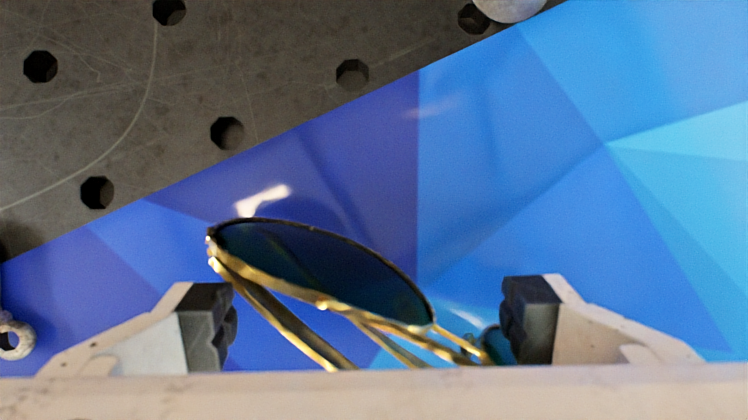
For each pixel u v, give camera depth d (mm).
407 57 160
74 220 153
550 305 103
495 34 160
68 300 150
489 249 155
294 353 151
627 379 66
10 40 156
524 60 160
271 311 122
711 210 159
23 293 150
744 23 163
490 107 159
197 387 67
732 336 156
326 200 155
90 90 155
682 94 161
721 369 69
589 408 61
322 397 64
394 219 155
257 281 99
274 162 155
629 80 161
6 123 154
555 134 159
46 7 157
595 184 158
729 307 157
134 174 154
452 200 156
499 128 158
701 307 156
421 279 154
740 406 61
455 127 158
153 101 156
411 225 155
